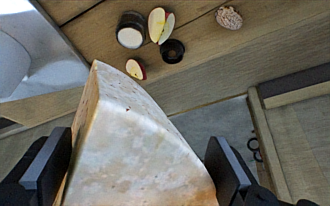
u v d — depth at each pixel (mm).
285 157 1609
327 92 1692
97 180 89
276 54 1732
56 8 414
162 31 411
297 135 1650
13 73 454
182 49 484
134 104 92
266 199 83
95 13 425
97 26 448
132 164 89
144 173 93
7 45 438
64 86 574
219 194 107
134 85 142
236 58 1759
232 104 2293
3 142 2162
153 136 85
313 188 1437
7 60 436
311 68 1850
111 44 487
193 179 102
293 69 1875
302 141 1611
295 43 1644
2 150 2080
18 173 82
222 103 2275
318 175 1460
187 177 100
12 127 2128
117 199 96
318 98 1720
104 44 486
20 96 606
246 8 421
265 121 1811
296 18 441
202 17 436
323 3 419
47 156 87
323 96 1711
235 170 98
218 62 1792
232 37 477
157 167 93
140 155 88
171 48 466
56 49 473
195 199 109
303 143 1601
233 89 2086
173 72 563
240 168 100
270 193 88
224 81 1988
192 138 2939
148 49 500
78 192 89
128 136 83
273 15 434
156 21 411
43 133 1902
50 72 530
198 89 2077
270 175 1709
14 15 409
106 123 78
